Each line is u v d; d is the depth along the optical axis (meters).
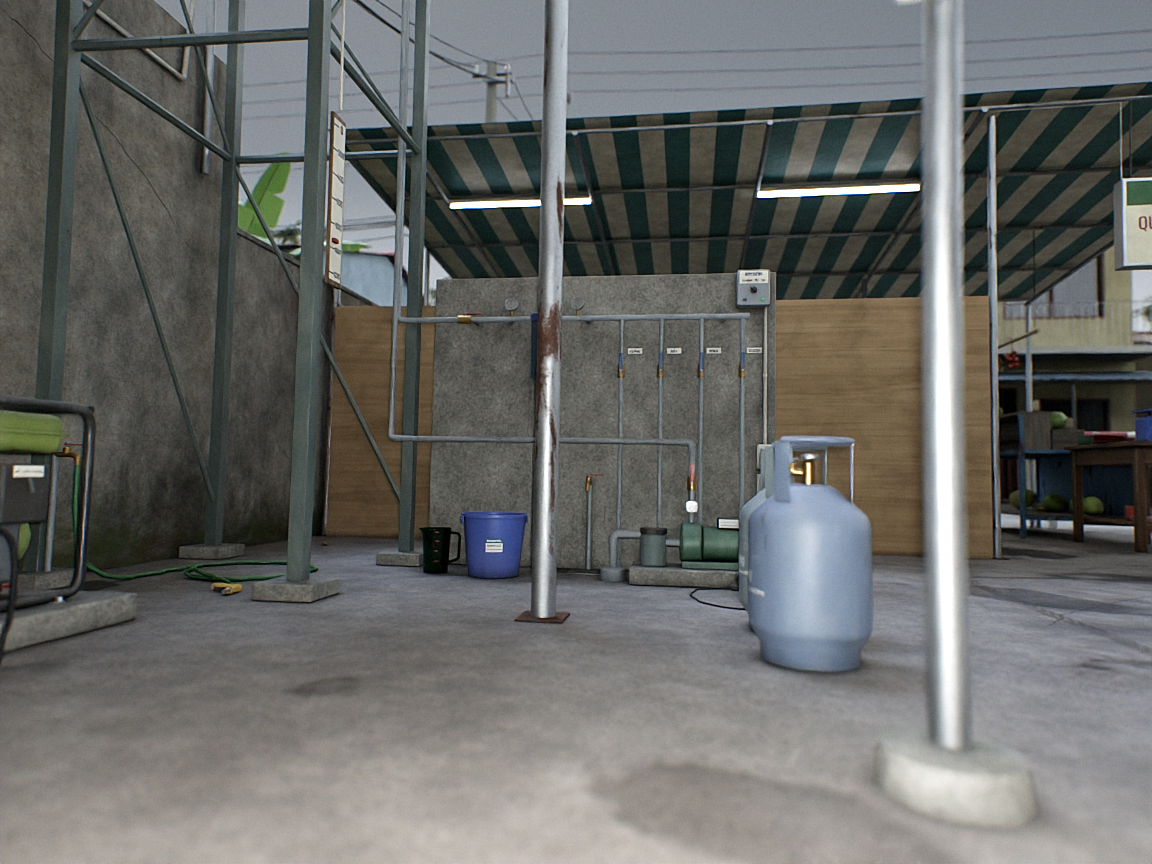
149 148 3.616
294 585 2.588
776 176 5.768
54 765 1.162
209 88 3.827
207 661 1.780
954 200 1.154
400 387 5.193
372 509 5.163
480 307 3.788
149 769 1.146
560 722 1.380
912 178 5.686
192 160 3.920
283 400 4.791
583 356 3.692
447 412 3.776
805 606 1.772
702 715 1.438
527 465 3.696
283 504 4.804
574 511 3.646
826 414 4.757
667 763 1.195
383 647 1.940
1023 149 5.322
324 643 1.976
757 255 7.321
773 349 3.558
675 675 1.721
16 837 0.941
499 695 1.539
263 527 4.584
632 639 2.088
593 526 3.627
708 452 3.570
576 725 1.365
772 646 1.849
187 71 3.837
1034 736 1.377
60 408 2.088
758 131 5.177
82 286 3.227
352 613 2.395
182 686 1.576
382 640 2.020
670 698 1.542
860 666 1.848
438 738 1.287
